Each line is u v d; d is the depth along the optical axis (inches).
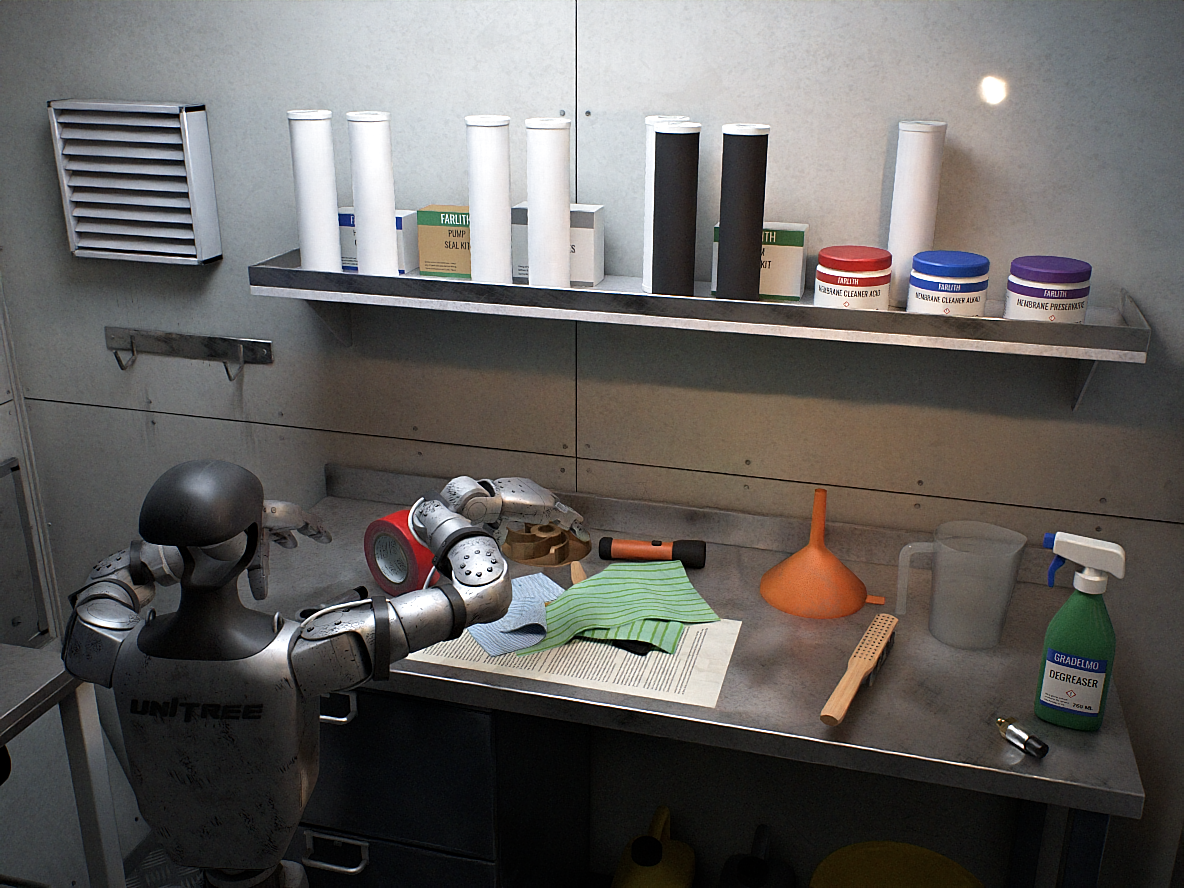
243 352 83.70
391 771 66.87
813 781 83.28
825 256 63.34
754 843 76.03
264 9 74.72
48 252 85.57
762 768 84.07
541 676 62.68
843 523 75.58
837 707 57.39
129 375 87.39
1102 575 56.45
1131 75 62.80
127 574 58.66
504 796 67.24
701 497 78.06
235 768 51.10
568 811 82.54
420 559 68.59
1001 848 80.99
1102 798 54.43
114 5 77.45
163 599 94.05
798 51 66.87
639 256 73.54
